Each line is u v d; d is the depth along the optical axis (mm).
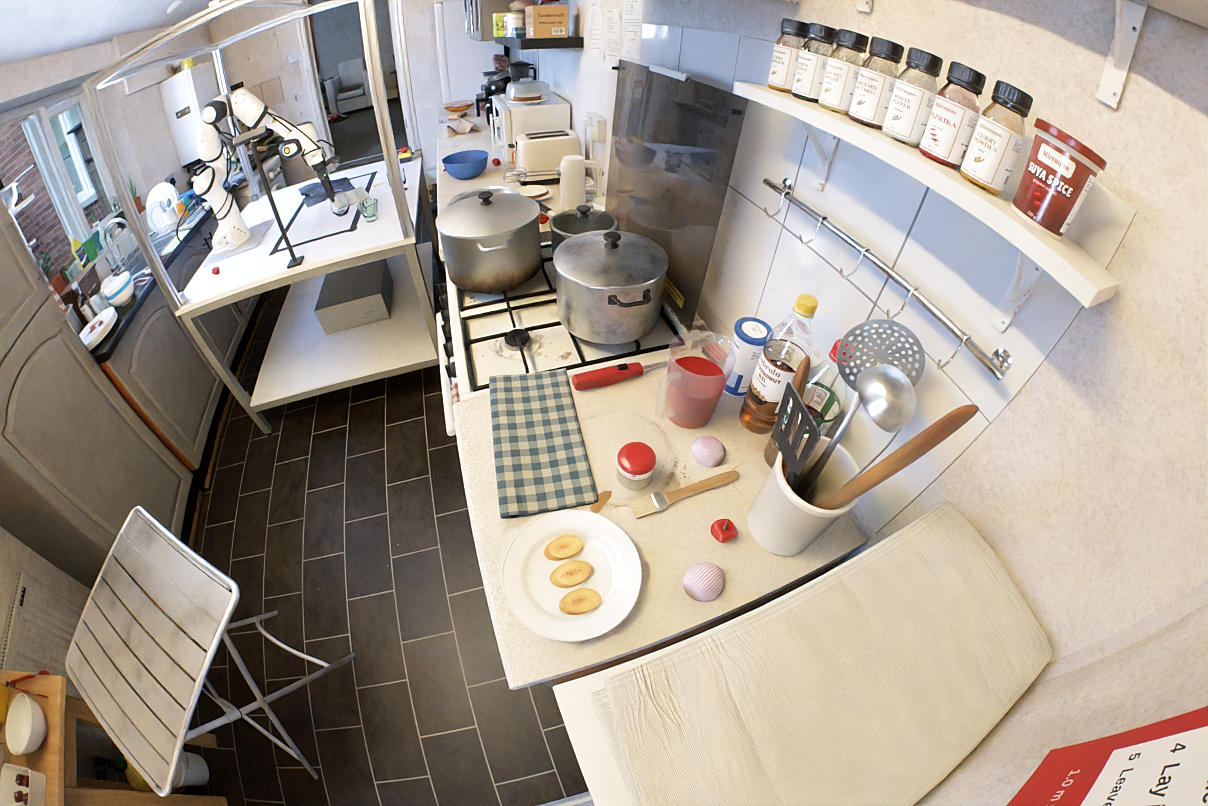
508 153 1649
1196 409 151
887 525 599
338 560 1403
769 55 557
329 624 1235
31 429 470
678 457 740
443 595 1373
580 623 532
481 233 905
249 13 1771
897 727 290
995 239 343
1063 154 185
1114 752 78
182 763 612
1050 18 165
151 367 1159
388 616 1294
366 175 1899
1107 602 244
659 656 360
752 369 784
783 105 433
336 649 1181
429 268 2330
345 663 1155
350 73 5187
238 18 1744
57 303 600
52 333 582
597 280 807
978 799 181
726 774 276
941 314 408
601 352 963
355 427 1829
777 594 679
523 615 530
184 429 1351
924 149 317
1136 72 113
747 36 583
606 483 699
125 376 982
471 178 1591
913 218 439
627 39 976
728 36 624
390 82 5851
